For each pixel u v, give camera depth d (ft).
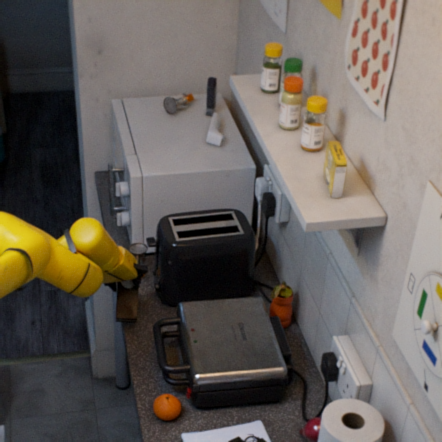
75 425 9.845
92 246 5.676
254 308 6.382
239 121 8.160
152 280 7.197
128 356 6.432
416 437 4.675
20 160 14.763
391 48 4.561
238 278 6.840
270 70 5.965
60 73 16.826
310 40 5.926
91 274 5.521
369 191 5.034
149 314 6.832
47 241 4.883
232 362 5.896
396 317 4.805
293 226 6.654
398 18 4.419
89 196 8.836
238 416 5.956
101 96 8.173
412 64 4.360
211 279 6.778
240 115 8.097
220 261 6.689
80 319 11.373
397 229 4.722
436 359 4.316
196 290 6.813
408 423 4.764
